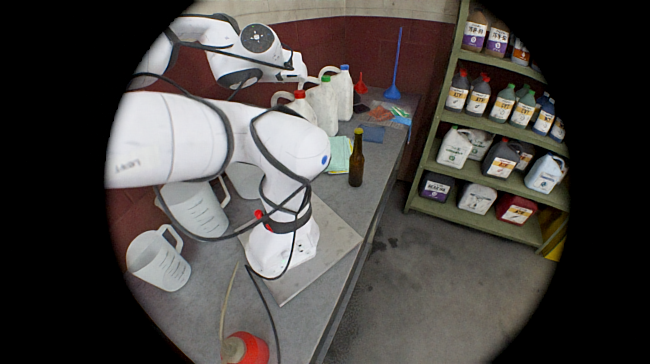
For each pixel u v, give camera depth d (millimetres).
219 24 397
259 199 744
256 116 327
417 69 1414
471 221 1589
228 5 607
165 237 621
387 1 1200
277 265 539
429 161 1449
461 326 1149
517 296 1237
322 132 334
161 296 482
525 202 1386
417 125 1692
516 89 1198
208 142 231
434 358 1035
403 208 1857
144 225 581
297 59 544
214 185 803
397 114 1204
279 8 822
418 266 1459
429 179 1632
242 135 339
